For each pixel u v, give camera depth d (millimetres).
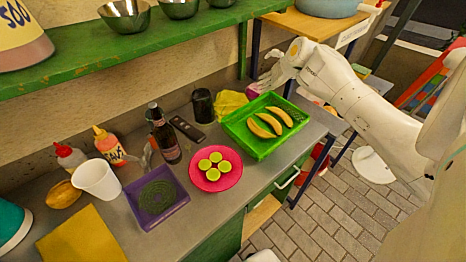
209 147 676
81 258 469
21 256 479
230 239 803
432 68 1349
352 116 412
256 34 840
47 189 589
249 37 859
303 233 1290
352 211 1385
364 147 1716
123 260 467
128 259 472
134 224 523
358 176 1565
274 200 1345
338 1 704
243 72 919
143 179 582
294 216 1362
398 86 2014
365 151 1677
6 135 508
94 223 520
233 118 743
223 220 531
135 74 628
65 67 335
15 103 482
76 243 490
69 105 557
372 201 1431
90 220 524
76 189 541
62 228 512
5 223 464
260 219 1263
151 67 649
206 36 717
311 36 657
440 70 1365
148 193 571
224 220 533
